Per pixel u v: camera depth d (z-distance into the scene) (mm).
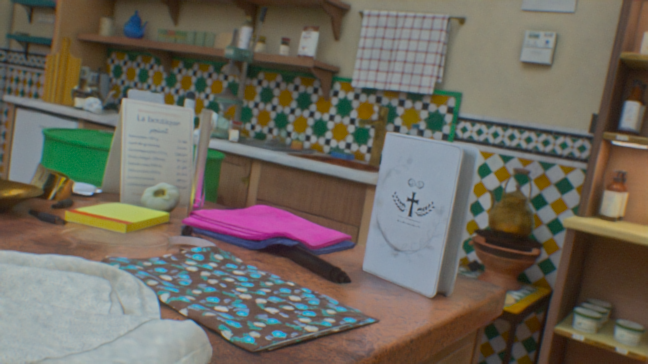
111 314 370
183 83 3554
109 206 754
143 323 352
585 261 2393
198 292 503
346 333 479
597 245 2377
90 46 3796
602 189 2367
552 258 2480
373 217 686
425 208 632
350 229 2309
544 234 2496
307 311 502
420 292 632
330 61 3035
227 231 724
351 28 2971
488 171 2617
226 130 3225
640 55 2089
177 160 889
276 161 2436
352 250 790
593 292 2385
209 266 584
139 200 848
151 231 708
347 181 2316
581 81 2420
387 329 505
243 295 515
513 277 2344
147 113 869
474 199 2650
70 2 3628
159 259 575
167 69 3585
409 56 2741
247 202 2573
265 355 411
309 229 798
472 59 2653
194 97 3310
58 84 3435
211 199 2078
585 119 2413
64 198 794
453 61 2698
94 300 395
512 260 2270
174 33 3410
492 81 2607
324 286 601
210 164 2025
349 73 2978
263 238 705
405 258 649
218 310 467
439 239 617
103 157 1828
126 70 3813
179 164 891
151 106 873
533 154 2519
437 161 624
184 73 3548
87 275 412
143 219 713
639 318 2301
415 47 2724
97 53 3846
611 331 2187
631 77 2312
